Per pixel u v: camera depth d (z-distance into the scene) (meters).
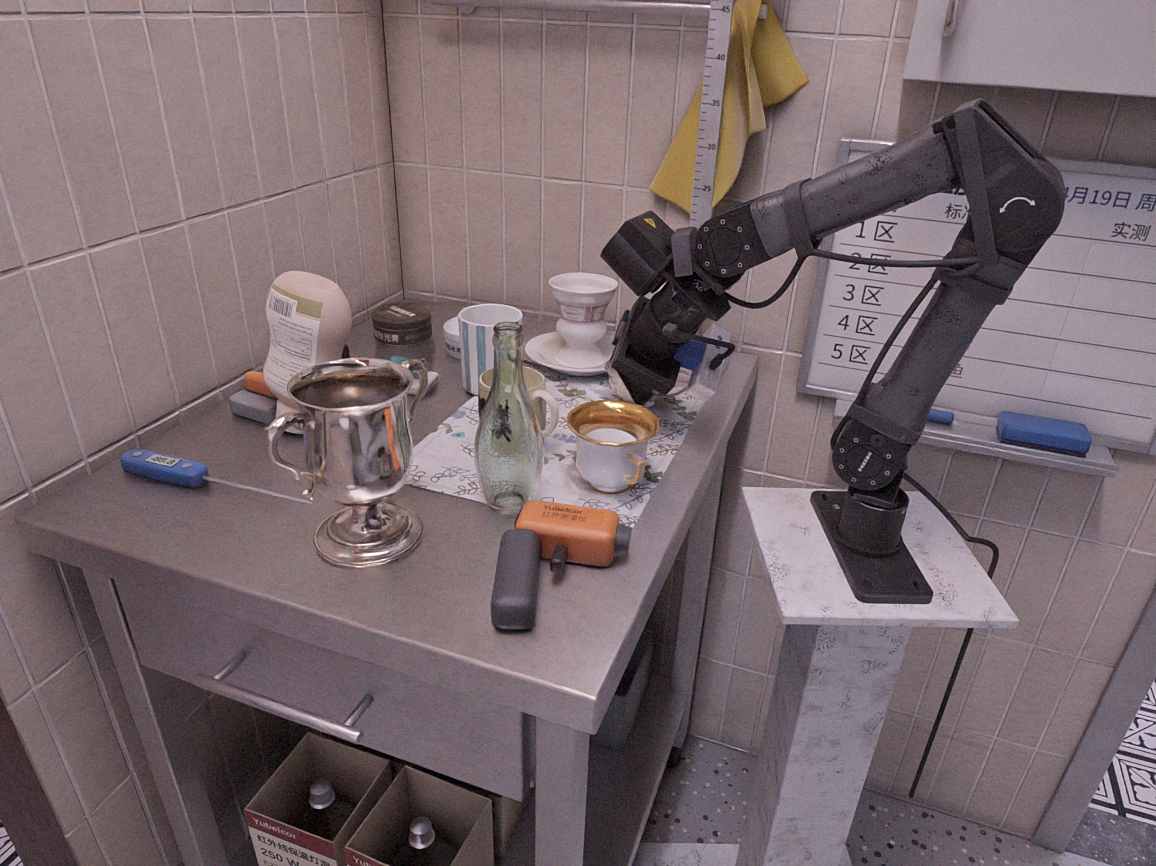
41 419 0.791
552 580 0.707
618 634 0.650
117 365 0.865
